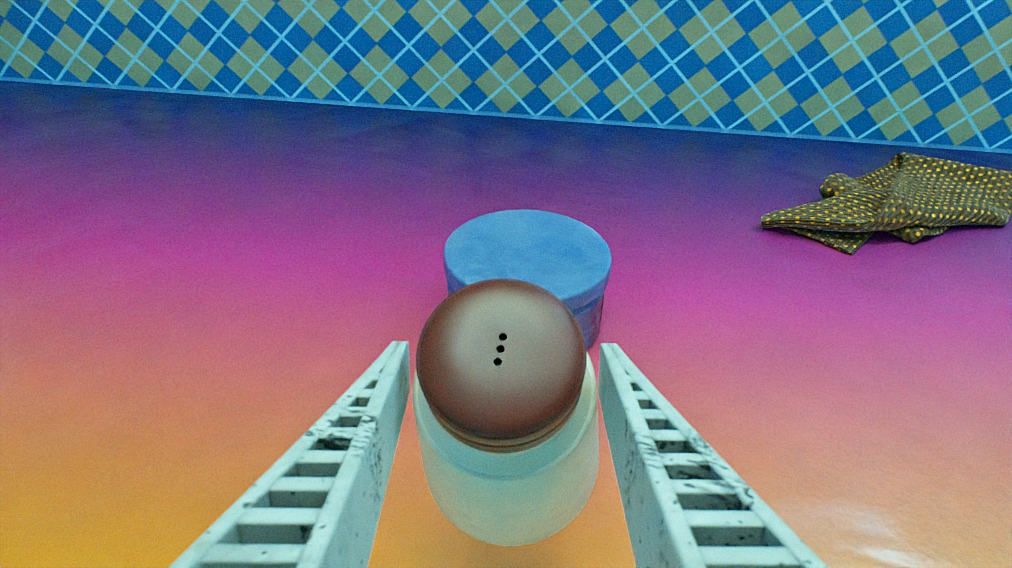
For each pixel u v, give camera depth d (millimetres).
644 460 122
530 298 163
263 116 668
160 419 358
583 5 622
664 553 105
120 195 539
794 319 444
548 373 155
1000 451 361
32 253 473
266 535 104
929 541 316
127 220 510
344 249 490
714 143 655
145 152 599
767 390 391
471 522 222
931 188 564
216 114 668
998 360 419
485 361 156
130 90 708
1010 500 336
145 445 345
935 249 518
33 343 401
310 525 104
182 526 309
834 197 533
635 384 155
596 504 326
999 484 344
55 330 411
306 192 553
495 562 300
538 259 398
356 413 138
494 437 152
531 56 652
